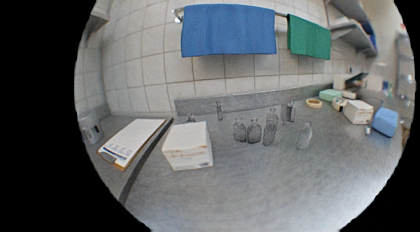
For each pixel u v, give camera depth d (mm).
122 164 84
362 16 480
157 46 352
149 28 318
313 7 522
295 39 423
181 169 153
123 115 332
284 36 505
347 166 110
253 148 242
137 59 327
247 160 202
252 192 121
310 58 580
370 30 626
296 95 571
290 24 396
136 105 360
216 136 296
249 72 492
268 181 141
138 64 334
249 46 373
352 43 698
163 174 127
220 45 352
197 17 302
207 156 171
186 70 415
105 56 224
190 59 411
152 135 247
